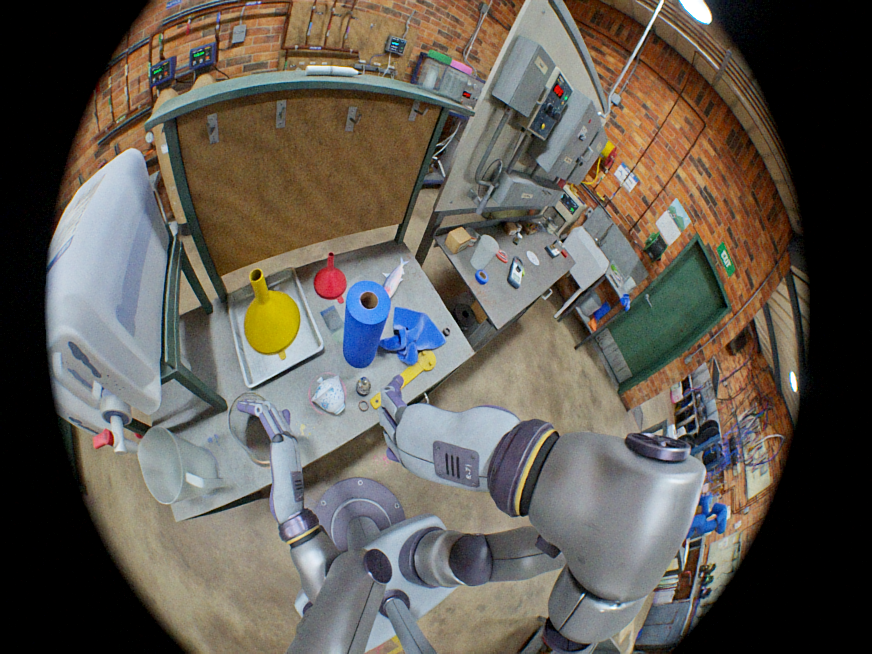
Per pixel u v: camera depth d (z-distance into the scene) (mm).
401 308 810
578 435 106
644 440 70
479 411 158
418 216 2531
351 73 318
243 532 635
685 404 3248
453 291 2122
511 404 1729
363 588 136
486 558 294
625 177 1763
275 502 193
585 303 2289
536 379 1967
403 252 960
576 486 80
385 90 353
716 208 862
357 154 543
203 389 316
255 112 288
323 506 902
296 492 224
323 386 512
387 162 625
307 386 559
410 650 150
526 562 236
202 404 387
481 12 1488
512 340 2098
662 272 1675
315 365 597
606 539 53
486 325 910
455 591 850
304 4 783
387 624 274
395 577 364
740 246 651
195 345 442
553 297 2822
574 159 894
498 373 1840
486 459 139
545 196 1160
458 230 984
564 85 535
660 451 56
